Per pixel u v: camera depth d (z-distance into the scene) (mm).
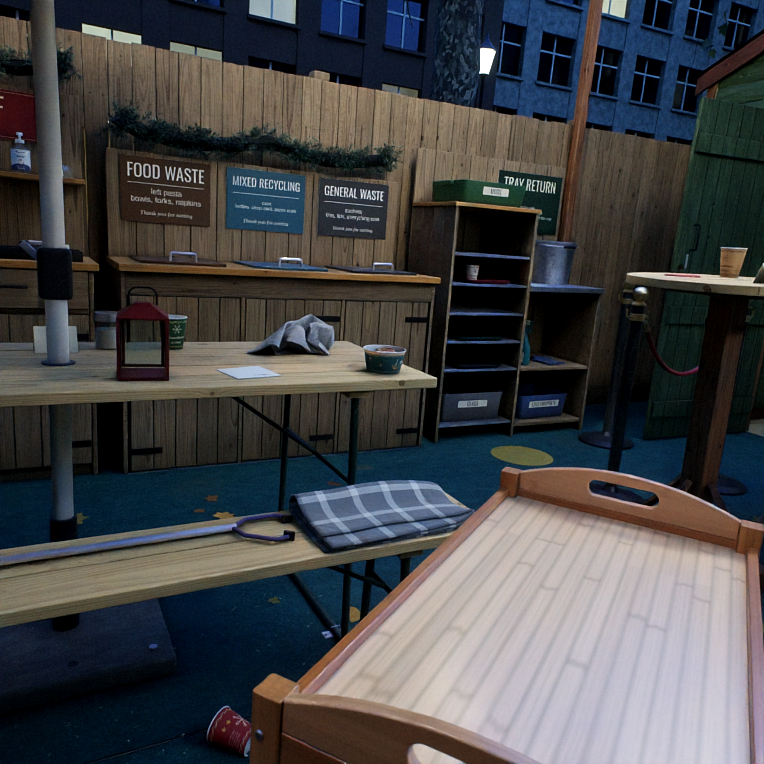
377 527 1495
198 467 3156
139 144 3264
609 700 582
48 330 1605
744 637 696
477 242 4159
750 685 605
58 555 1291
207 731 1471
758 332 4369
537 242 4167
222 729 1466
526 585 765
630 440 4149
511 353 3993
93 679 1616
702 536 922
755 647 659
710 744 541
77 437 2893
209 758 1456
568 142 4397
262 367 1769
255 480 3045
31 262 2663
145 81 3217
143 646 1728
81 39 3069
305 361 1890
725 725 564
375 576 1668
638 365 5166
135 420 2977
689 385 4216
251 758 515
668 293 3970
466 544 856
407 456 3532
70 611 1169
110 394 1428
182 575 1270
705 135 3778
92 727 1523
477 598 729
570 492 996
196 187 3341
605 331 4929
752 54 4388
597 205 4626
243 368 1725
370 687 574
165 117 3289
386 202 3818
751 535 884
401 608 698
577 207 4553
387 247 3890
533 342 4542
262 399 3237
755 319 4301
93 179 3210
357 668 598
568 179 4421
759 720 556
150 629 1800
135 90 3207
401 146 3876
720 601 765
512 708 562
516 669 613
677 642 677
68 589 1199
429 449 3677
